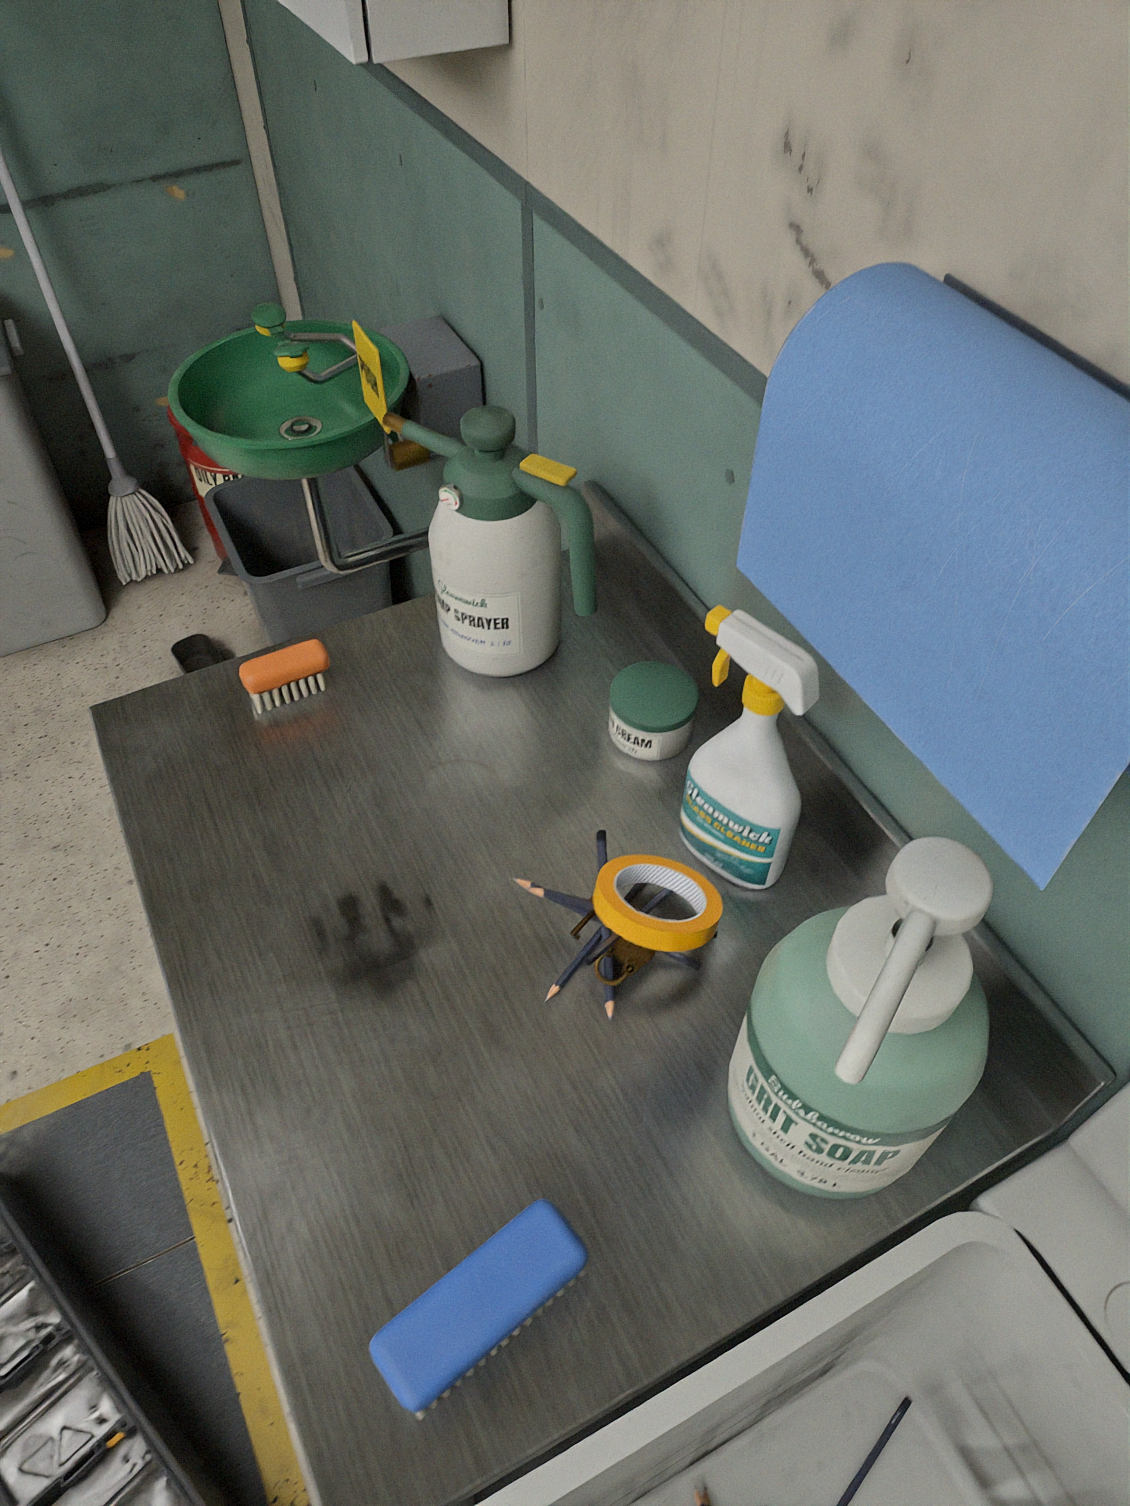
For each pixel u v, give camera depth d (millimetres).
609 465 1124
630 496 1104
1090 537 415
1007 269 566
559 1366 671
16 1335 1323
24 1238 1381
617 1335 684
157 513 2415
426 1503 621
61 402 2375
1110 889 663
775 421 557
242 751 1014
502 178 1104
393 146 1378
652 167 844
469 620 1015
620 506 1136
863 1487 885
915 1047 590
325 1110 782
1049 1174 754
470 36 952
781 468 568
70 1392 1280
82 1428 1255
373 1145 765
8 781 2097
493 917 894
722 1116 782
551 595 1025
